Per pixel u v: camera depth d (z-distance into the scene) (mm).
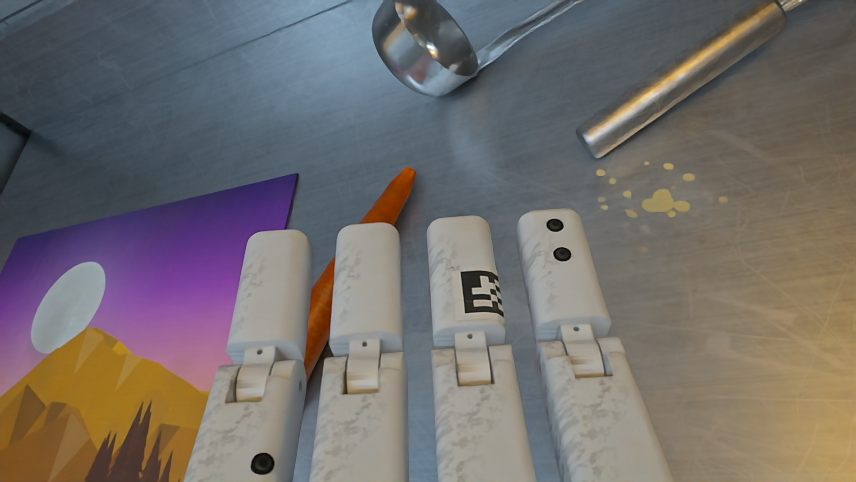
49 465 386
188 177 481
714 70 286
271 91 488
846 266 236
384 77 429
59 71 586
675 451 232
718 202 272
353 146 407
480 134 359
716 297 252
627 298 269
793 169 264
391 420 93
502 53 385
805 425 217
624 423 89
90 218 519
